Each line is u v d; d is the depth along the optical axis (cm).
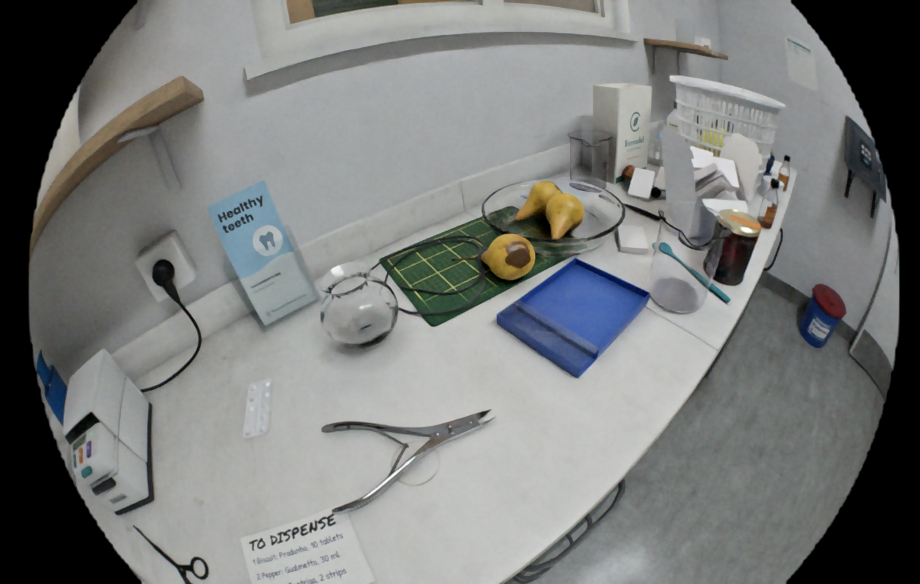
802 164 109.7
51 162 11.4
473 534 23.8
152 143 31.5
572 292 45.1
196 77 31.7
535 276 50.3
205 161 38.8
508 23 53.4
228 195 43.5
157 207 36.5
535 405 33.3
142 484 23.3
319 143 48.8
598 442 28.8
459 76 56.7
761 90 110.8
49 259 22.2
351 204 57.3
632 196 68.0
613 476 25.8
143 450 27.9
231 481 28.2
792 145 110.4
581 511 23.9
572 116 78.5
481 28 51.3
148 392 39.1
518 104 67.5
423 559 22.3
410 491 27.5
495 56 58.5
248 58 35.2
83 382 23.1
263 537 23.2
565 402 33.0
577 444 29.1
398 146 57.2
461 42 53.2
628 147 70.6
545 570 40.7
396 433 32.7
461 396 35.5
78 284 29.4
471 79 58.4
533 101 69.4
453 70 55.4
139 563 14.3
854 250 93.1
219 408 36.5
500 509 25.3
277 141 44.5
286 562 21.4
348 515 25.6
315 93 44.3
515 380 36.2
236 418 35.2
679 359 34.3
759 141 48.1
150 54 24.1
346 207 57.0
